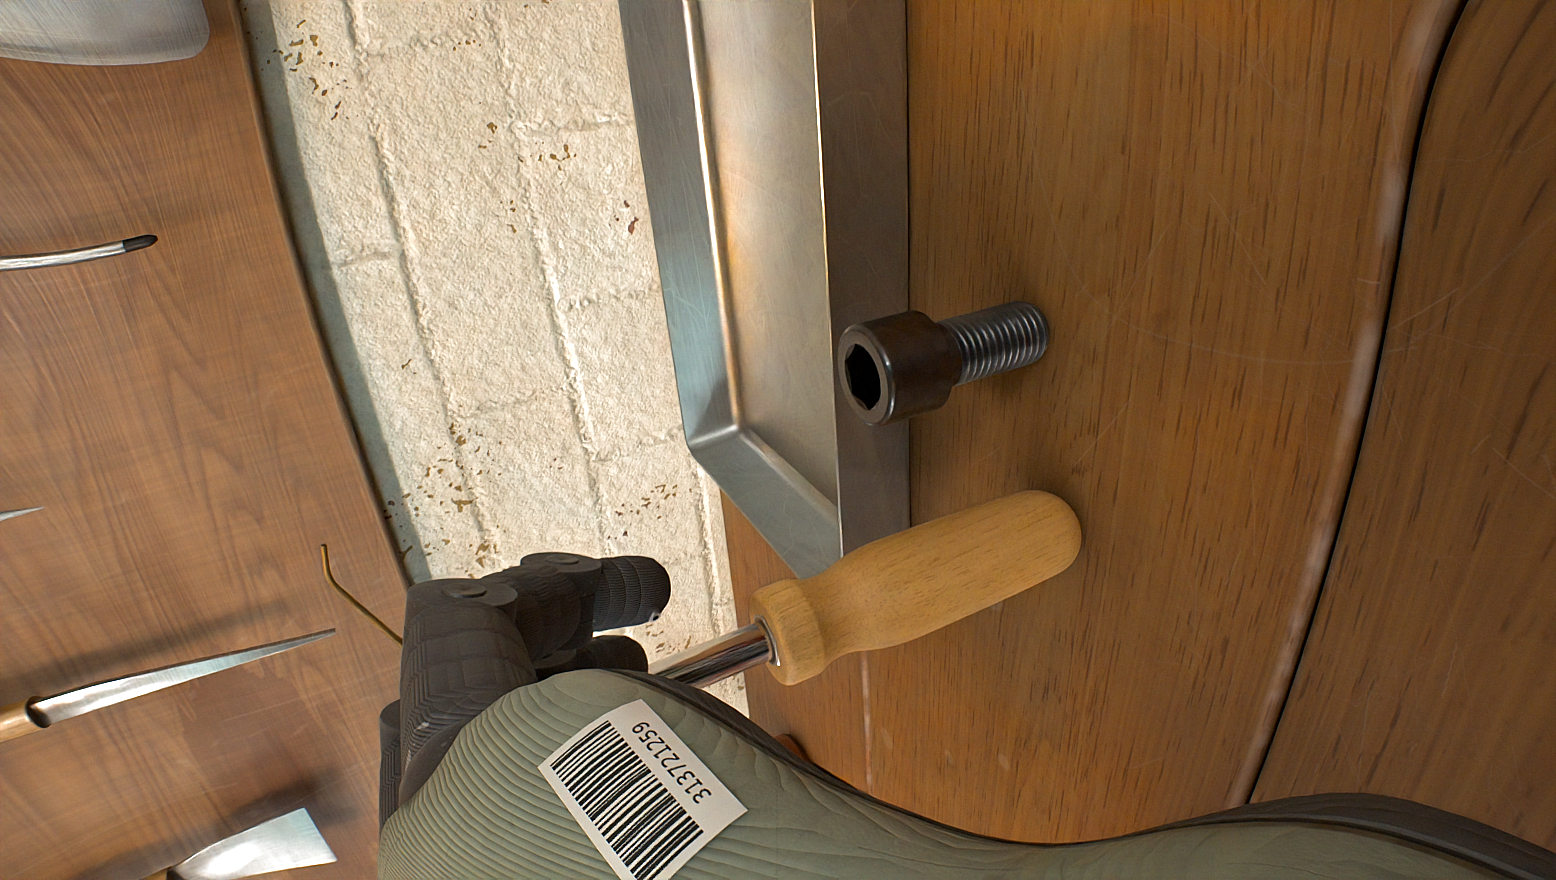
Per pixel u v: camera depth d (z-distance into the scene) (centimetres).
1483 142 12.5
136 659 45.0
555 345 52.0
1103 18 19.3
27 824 46.0
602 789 6.0
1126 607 24.3
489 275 48.6
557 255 49.9
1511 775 14.8
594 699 6.8
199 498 43.8
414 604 11.2
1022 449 26.8
